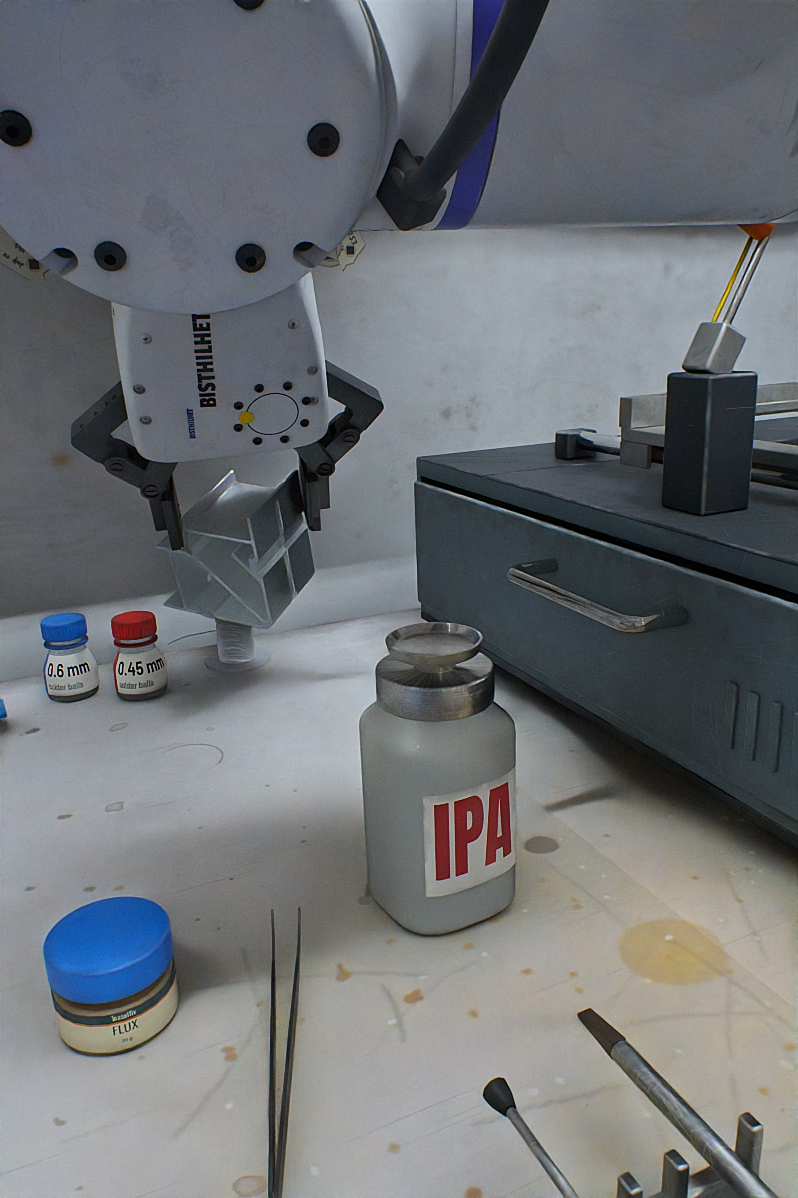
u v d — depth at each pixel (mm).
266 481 666
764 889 373
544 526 499
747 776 388
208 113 202
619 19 216
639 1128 267
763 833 412
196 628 671
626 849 404
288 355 439
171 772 488
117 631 570
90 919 315
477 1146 263
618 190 254
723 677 392
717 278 790
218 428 461
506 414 736
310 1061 295
